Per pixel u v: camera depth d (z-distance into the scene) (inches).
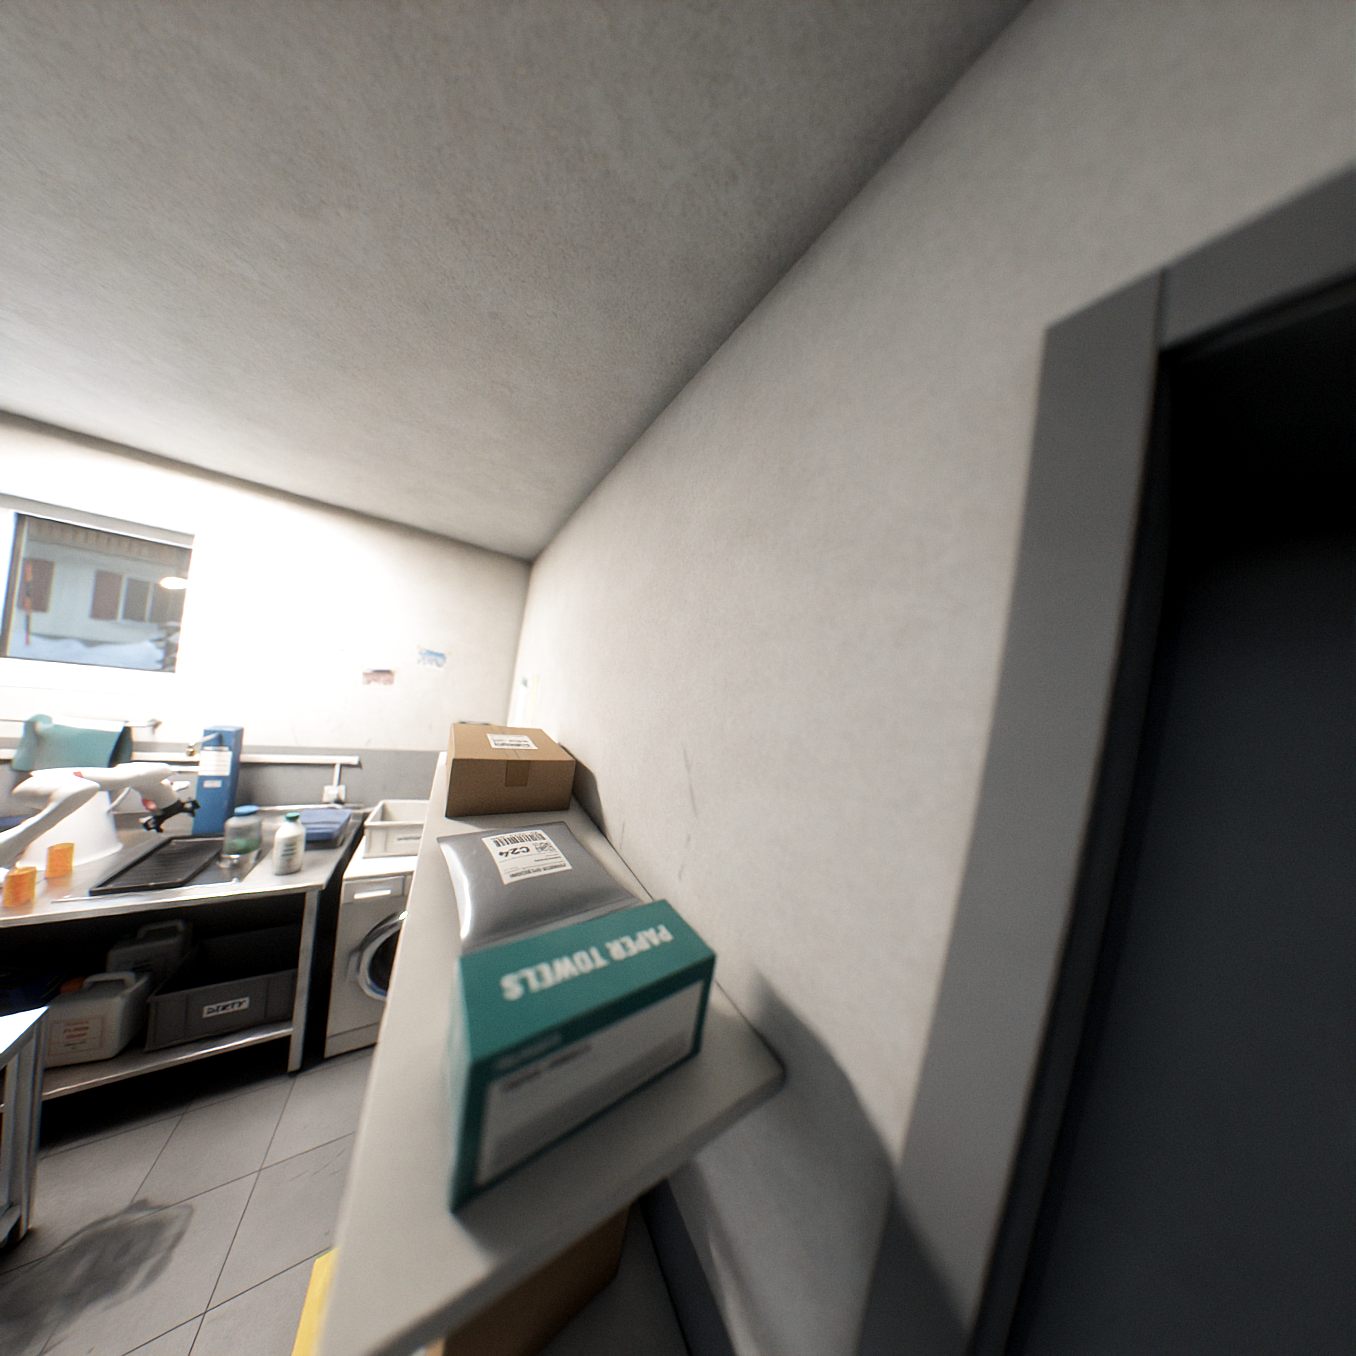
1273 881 9.60
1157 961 11.11
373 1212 7.37
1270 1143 9.00
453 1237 7.24
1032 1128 7.00
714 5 10.58
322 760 67.50
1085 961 8.49
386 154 15.32
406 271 20.61
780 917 13.29
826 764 12.60
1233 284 5.92
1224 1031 9.88
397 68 12.74
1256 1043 9.43
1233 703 10.58
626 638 29.50
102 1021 42.99
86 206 18.81
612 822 27.18
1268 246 5.64
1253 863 9.91
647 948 11.92
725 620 18.65
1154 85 7.31
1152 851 11.54
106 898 41.53
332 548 65.73
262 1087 50.21
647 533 28.81
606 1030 9.64
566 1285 13.61
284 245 19.85
